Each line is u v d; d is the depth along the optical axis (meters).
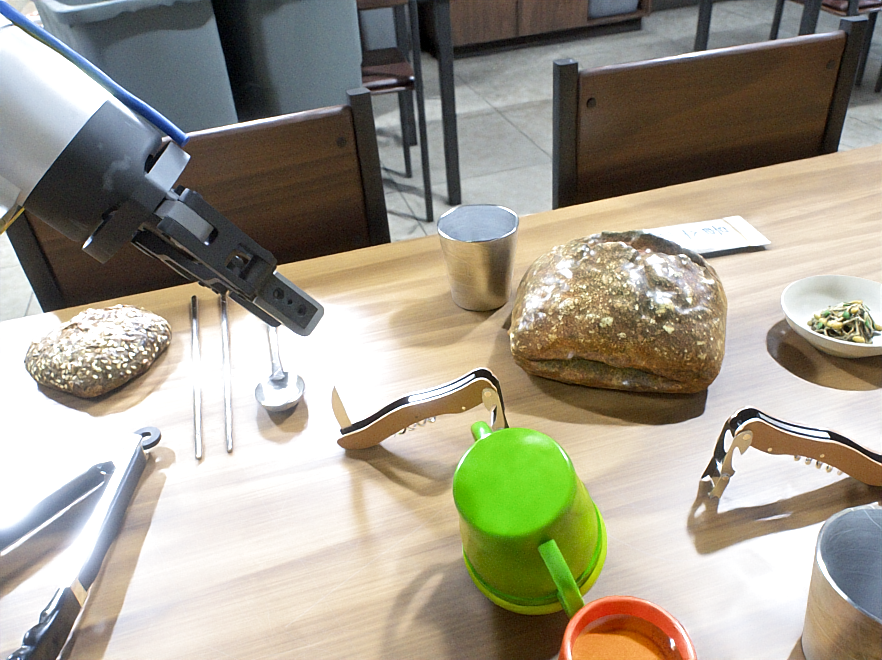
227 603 0.428
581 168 0.839
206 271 0.392
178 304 0.702
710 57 0.800
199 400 0.576
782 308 0.625
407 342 0.625
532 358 0.550
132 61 1.220
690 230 0.720
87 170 0.355
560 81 0.774
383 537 0.459
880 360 0.561
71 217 0.365
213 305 0.696
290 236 0.793
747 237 0.711
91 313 0.613
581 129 0.811
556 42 3.975
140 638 0.414
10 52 0.340
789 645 0.383
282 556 0.453
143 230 0.394
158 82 1.257
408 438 0.529
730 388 0.548
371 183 0.789
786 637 0.386
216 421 0.560
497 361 0.595
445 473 0.499
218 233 0.362
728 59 0.806
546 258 0.583
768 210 0.768
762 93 0.840
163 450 0.538
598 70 0.779
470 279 0.629
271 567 0.446
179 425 0.559
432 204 2.339
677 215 0.774
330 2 1.362
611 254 0.544
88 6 1.133
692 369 0.521
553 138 0.824
